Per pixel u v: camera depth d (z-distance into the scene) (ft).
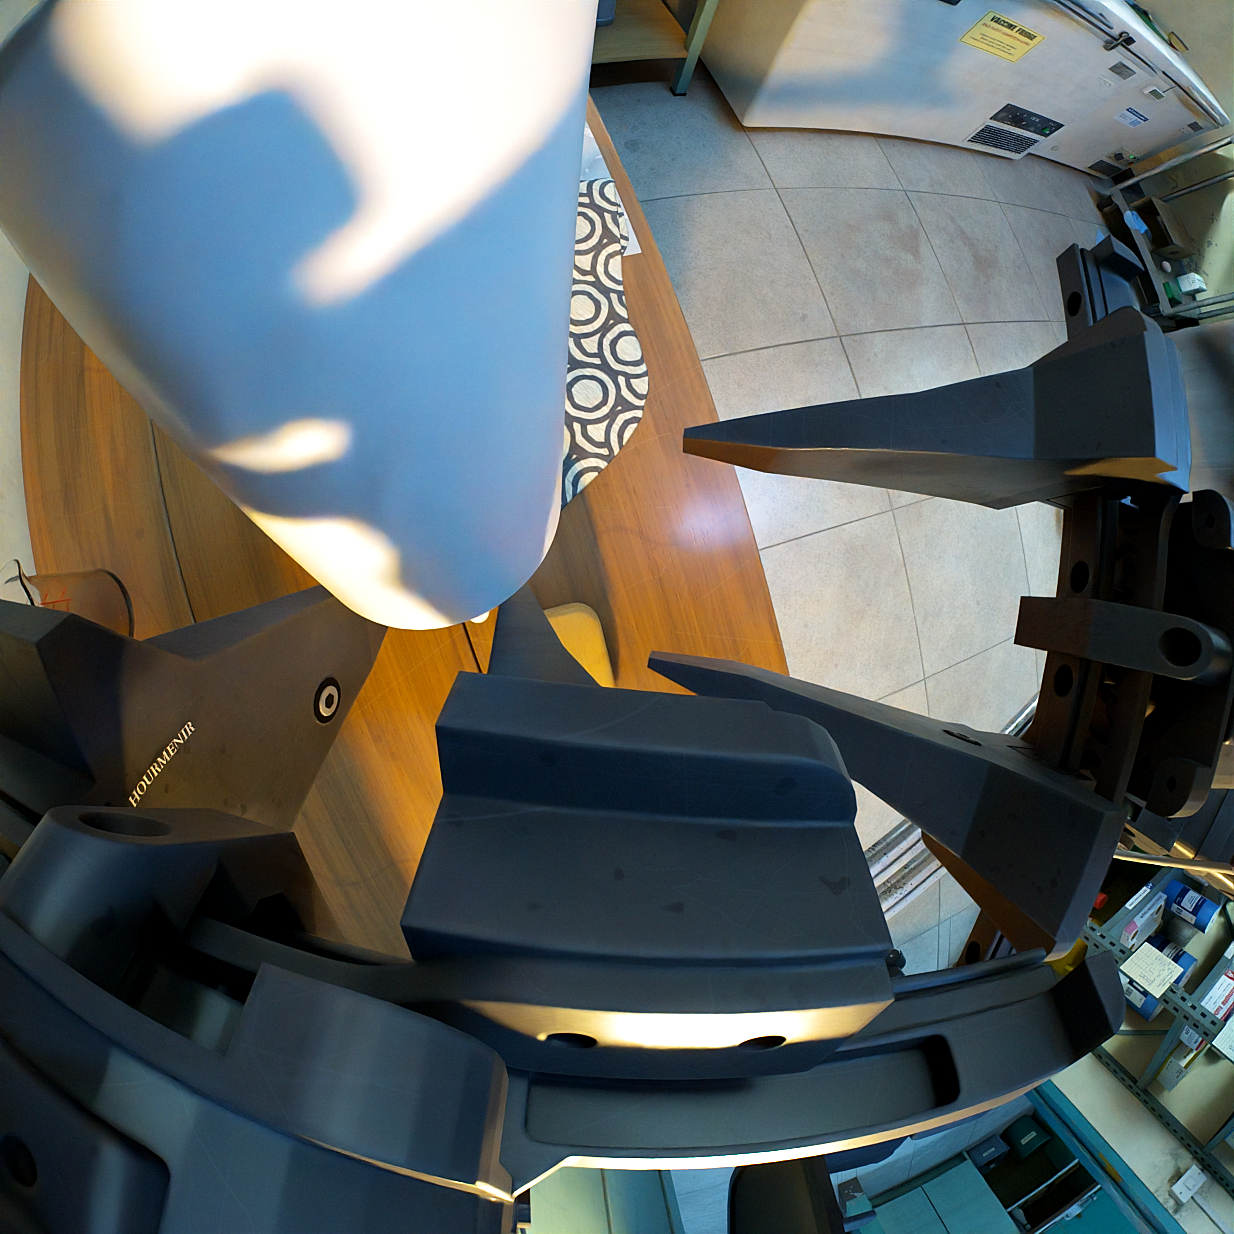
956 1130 5.474
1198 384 2.098
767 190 3.277
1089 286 0.236
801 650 3.785
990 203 3.426
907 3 1.412
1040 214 3.480
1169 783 0.196
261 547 0.934
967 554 3.837
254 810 0.236
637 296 0.943
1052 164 3.393
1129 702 0.227
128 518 0.884
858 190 3.328
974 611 3.912
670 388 0.976
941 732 0.297
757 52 2.312
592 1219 1.699
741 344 3.445
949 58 1.907
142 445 0.865
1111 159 2.823
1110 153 2.707
